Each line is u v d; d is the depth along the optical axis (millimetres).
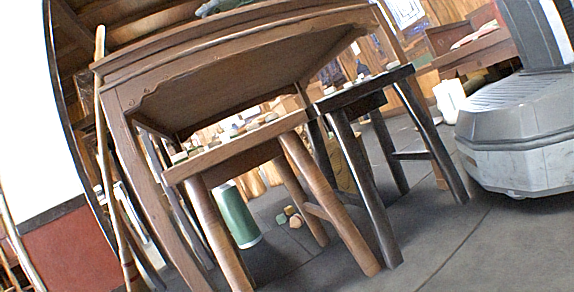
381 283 485
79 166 718
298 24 603
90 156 826
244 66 773
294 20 598
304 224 1048
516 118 406
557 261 253
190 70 503
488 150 491
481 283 333
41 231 569
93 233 699
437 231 561
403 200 831
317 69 1205
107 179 481
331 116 550
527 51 528
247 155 595
